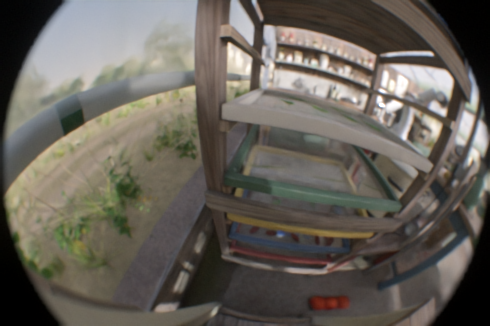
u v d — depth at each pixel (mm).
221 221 423
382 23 107
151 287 531
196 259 684
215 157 271
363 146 187
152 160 1530
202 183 1393
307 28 353
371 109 456
